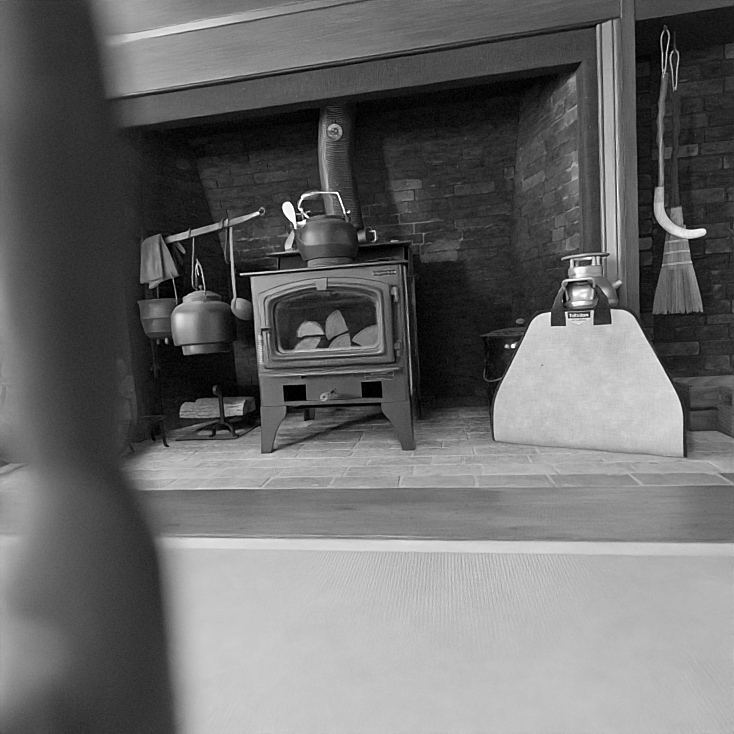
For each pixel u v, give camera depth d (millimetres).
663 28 1777
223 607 834
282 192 2517
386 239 2520
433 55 1845
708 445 1599
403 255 2033
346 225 1794
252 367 2714
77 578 101
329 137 2118
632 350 1569
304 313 2295
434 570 911
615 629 712
